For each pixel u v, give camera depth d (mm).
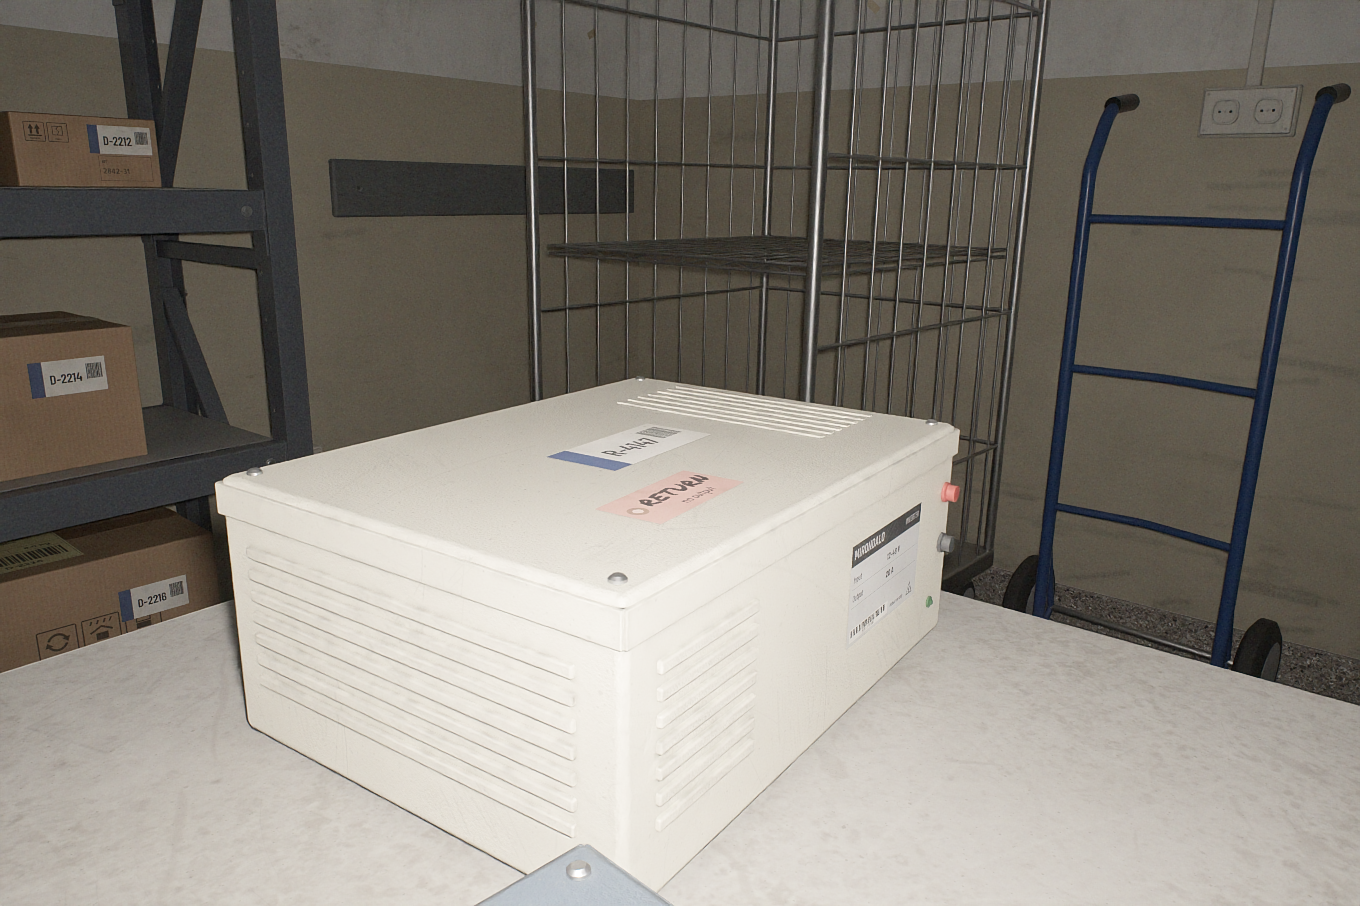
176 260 1824
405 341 2297
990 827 360
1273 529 1982
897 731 423
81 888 321
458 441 436
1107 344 2112
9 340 1349
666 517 340
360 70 2088
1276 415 1940
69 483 1379
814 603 379
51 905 313
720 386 2788
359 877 328
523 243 2528
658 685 294
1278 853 348
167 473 1474
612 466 400
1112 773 395
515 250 2511
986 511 2359
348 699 357
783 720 372
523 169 2460
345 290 2151
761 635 345
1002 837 354
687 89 2664
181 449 1555
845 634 410
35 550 1502
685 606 297
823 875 333
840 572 395
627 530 327
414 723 340
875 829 358
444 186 2283
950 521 2423
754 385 2714
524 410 498
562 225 2624
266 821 356
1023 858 343
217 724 419
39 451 1402
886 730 423
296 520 354
